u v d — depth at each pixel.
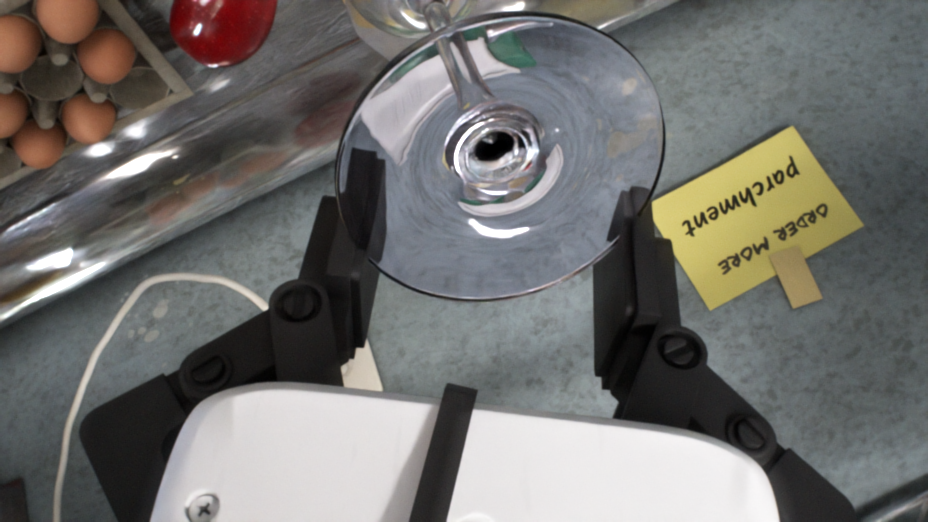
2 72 0.512
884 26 0.603
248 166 0.658
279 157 0.652
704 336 0.549
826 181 0.566
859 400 0.504
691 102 0.622
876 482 0.482
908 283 0.524
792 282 0.545
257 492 0.107
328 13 0.635
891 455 0.486
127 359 0.669
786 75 0.610
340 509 0.107
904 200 0.547
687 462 0.116
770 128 0.596
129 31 0.535
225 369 0.141
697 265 0.568
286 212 0.683
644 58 0.649
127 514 0.124
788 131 0.582
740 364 0.535
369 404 0.118
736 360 0.537
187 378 0.138
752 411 0.146
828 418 0.506
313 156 0.645
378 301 0.627
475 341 0.593
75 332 0.696
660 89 0.634
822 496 0.137
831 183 0.564
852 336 0.521
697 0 0.659
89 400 0.664
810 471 0.141
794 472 0.140
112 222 0.675
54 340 0.700
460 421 0.116
